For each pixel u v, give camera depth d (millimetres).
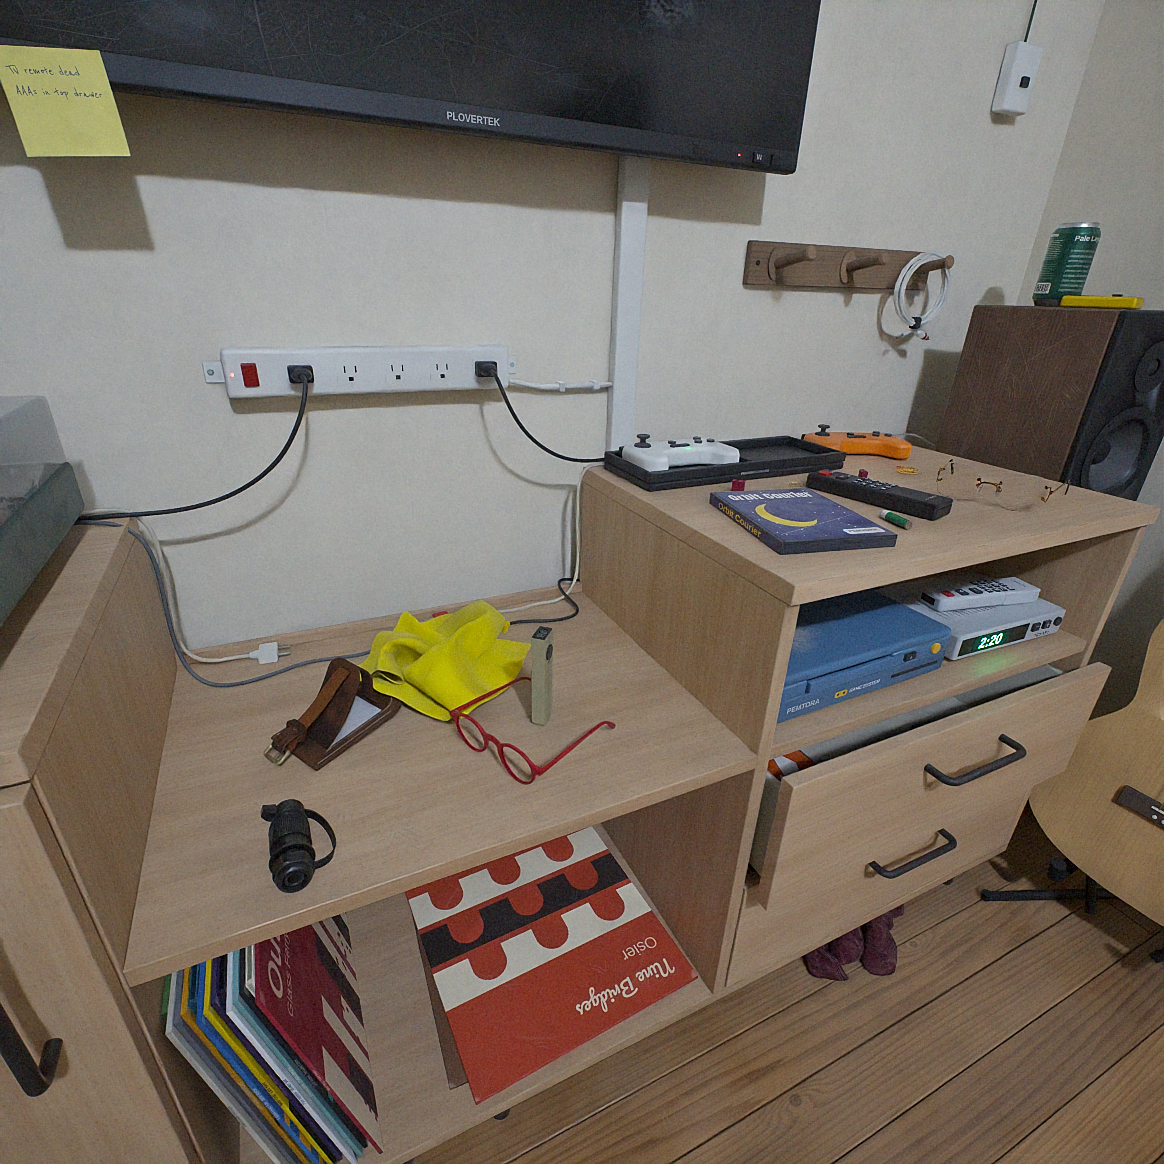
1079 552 891
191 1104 536
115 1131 465
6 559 445
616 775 626
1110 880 979
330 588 888
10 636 454
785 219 964
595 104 707
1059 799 1040
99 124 542
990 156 1084
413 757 642
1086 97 1102
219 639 850
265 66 577
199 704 713
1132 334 872
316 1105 603
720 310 978
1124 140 1065
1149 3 1010
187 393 725
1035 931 1055
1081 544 887
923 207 1066
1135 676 1175
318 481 824
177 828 552
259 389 725
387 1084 728
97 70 533
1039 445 985
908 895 977
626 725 698
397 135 713
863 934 1033
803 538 637
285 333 743
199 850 531
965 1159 773
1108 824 986
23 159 596
